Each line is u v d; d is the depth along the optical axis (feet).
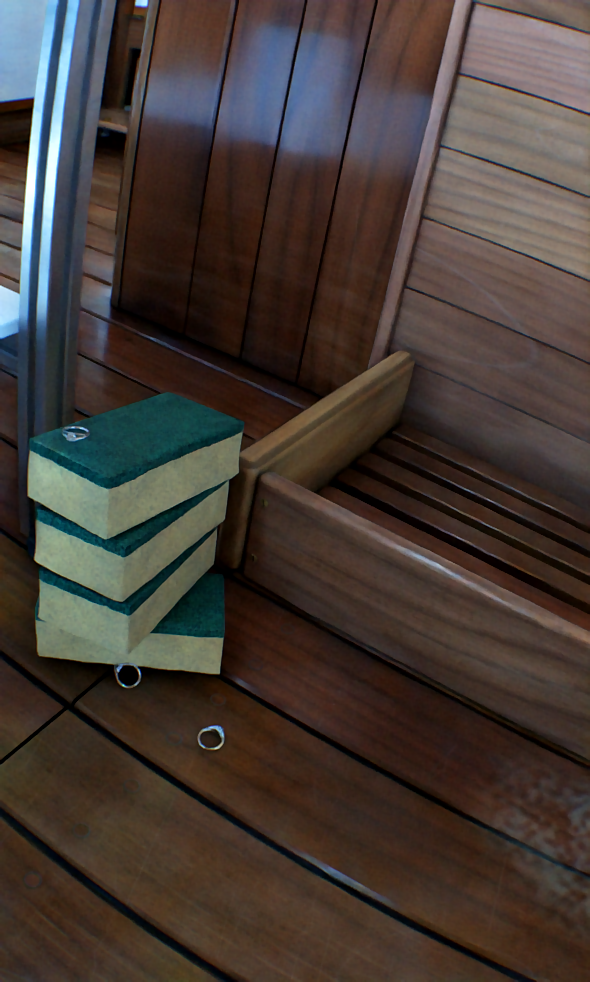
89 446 1.722
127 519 1.722
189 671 2.057
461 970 1.503
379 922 1.585
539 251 2.727
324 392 3.467
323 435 2.565
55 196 1.701
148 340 3.665
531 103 2.498
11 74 6.220
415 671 2.252
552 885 1.720
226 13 2.905
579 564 2.637
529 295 2.818
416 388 3.223
